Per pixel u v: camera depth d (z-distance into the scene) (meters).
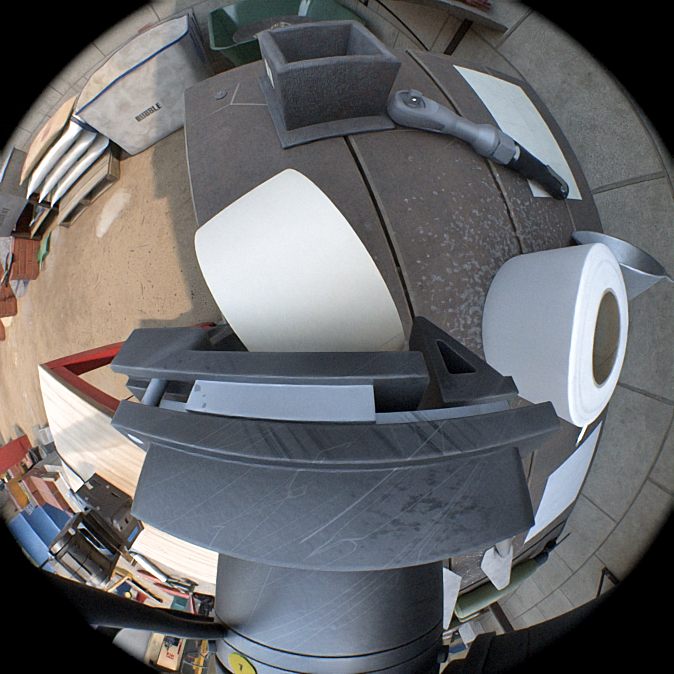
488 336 0.192
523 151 0.143
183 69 0.425
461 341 0.202
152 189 0.881
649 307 0.146
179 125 0.792
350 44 0.102
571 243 0.200
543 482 0.256
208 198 0.168
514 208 0.189
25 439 0.871
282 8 0.320
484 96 0.163
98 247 0.884
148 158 0.839
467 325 0.201
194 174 0.163
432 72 0.157
